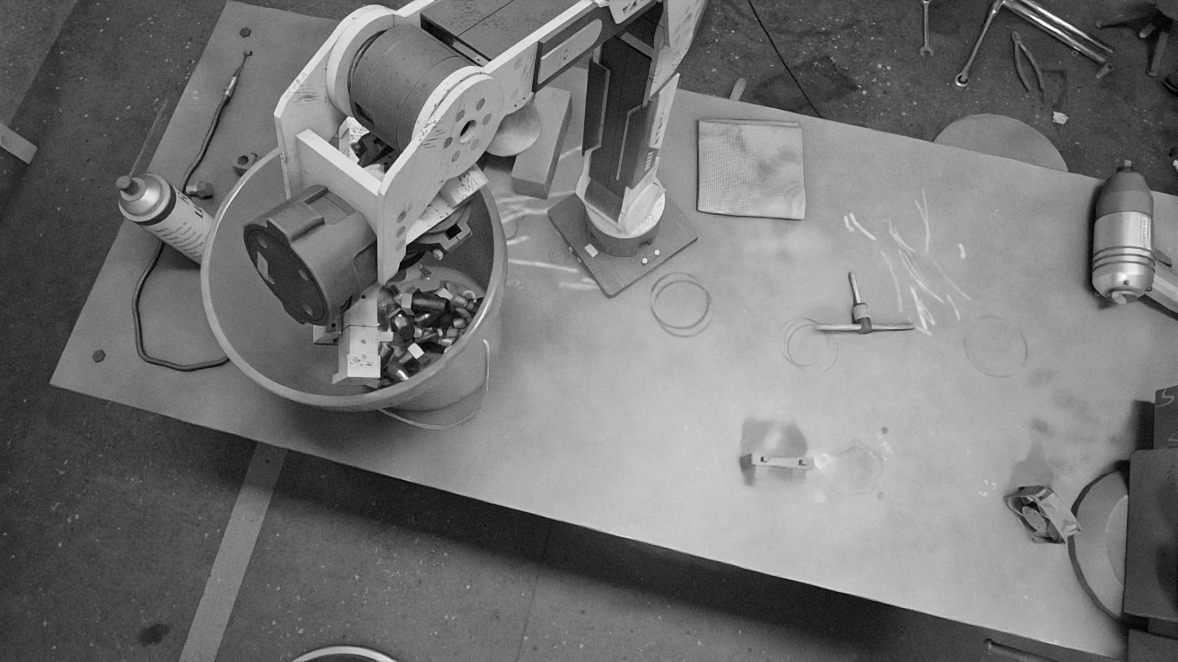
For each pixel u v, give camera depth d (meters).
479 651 1.496
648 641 1.497
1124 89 1.866
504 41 0.331
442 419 0.806
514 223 0.873
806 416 0.801
